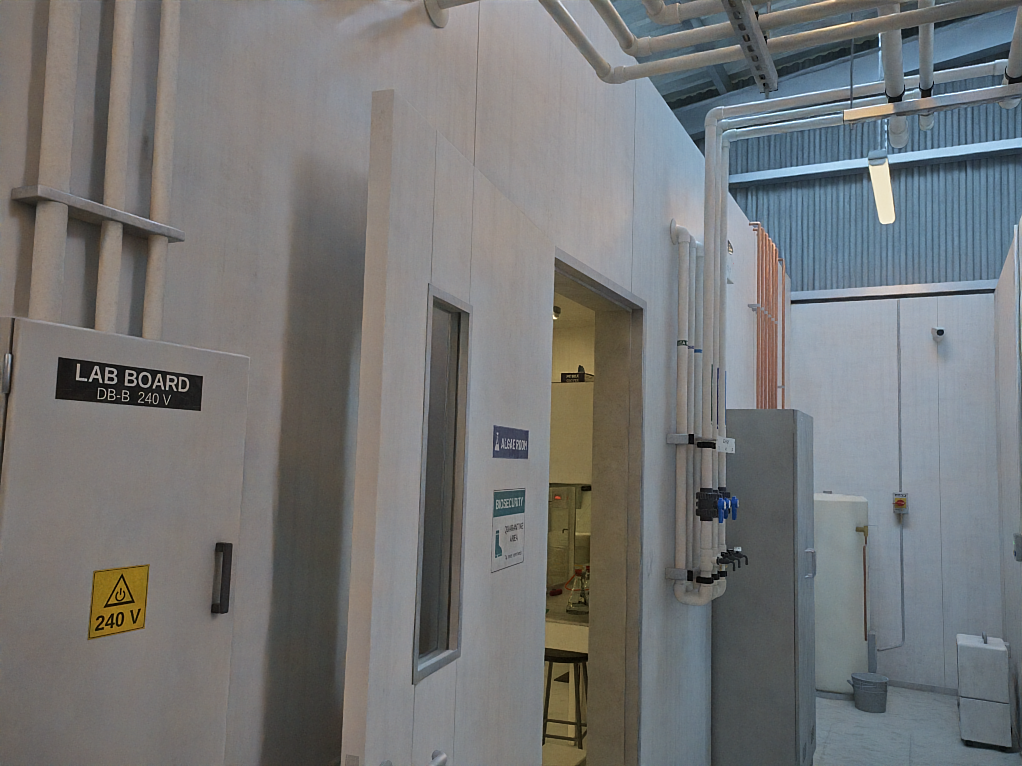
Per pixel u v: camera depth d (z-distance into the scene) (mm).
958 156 6388
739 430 4151
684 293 3535
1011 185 6225
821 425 6487
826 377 6503
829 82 6727
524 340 2015
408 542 1400
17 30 1009
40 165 1003
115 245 1071
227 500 1136
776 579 4014
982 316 6090
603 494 3206
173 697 1055
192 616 1082
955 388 6120
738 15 1820
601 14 1857
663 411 3432
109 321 1062
